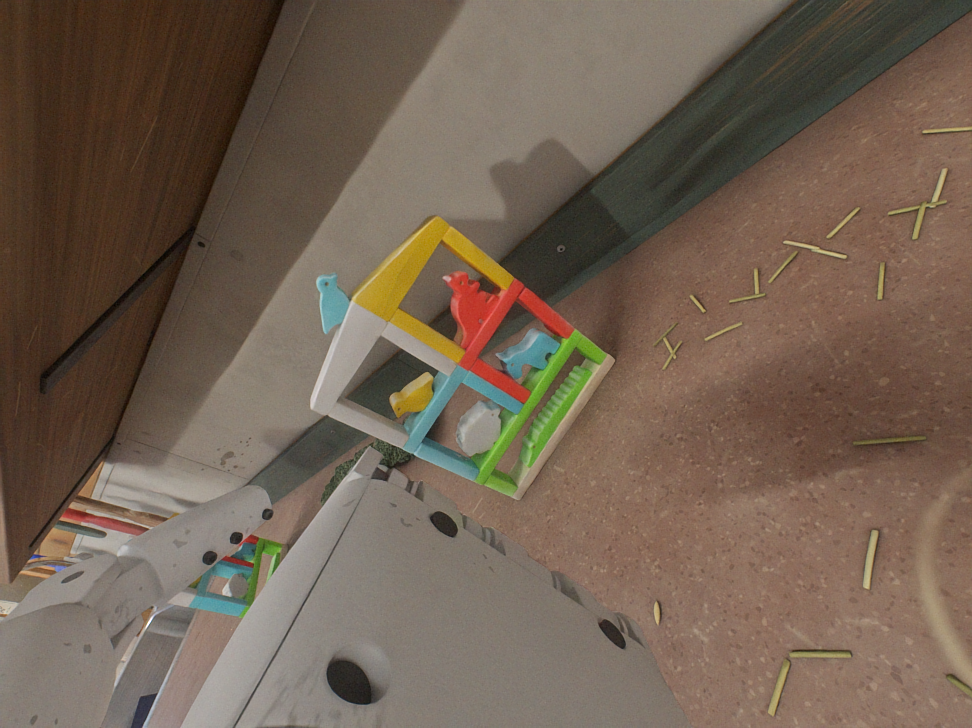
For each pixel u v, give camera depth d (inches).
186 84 9.10
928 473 6.61
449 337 19.29
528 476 13.16
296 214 15.65
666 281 13.14
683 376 10.96
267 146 13.81
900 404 7.29
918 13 9.90
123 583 2.94
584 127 12.76
